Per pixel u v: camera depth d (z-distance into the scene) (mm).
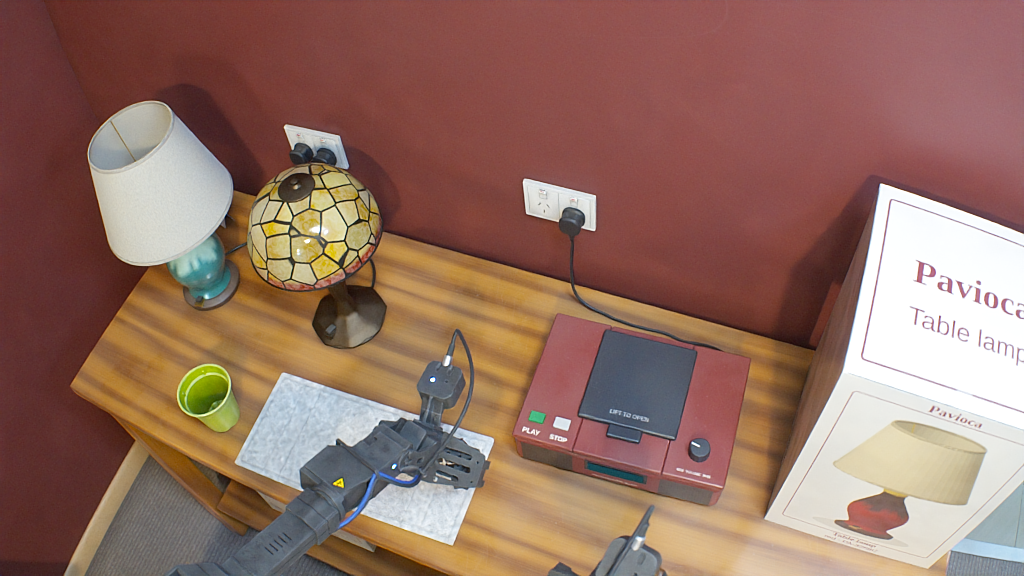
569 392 1105
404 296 1333
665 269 1235
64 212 1550
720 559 1020
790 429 1131
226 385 1192
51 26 1352
